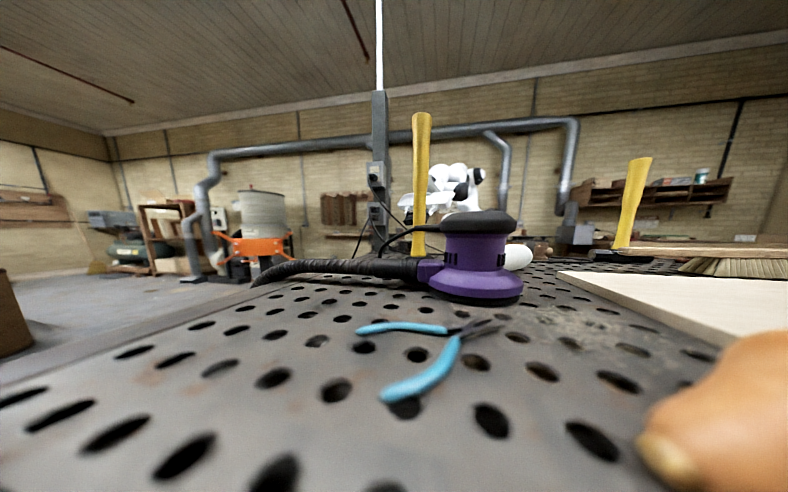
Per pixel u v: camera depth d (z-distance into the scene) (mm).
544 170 2110
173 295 2134
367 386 108
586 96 1924
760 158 1755
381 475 69
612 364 127
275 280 336
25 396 111
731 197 1843
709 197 1732
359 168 2521
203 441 129
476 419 182
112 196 3419
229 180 2964
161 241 2966
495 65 1910
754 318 165
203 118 2809
